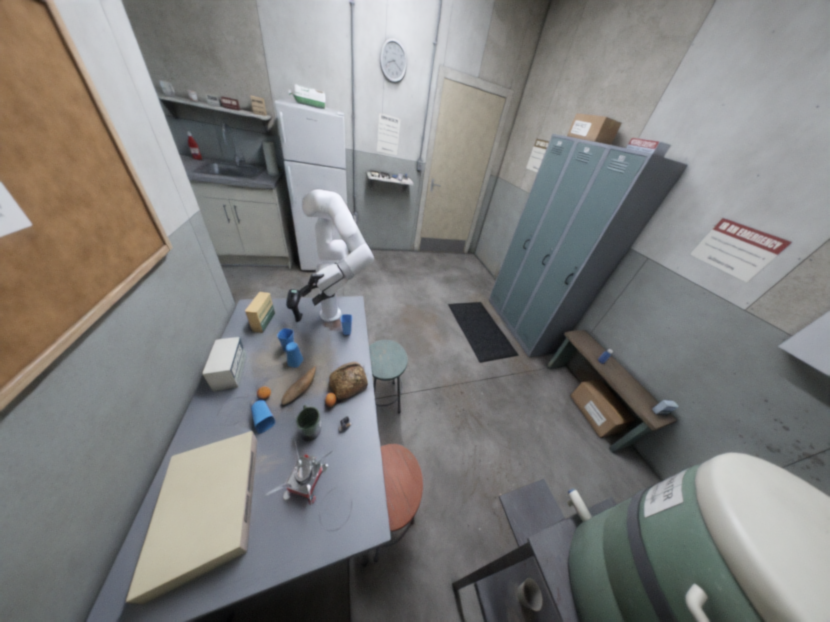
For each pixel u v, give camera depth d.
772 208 1.315
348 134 2.779
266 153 2.426
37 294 0.465
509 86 2.986
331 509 0.760
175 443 0.808
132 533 0.643
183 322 0.897
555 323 2.325
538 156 2.862
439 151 3.177
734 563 0.324
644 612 0.418
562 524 0.688
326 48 2.330
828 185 1.161
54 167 0.500
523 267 2.589
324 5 2.171
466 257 4.185
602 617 0.490
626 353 2.033
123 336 0.656
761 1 1.325
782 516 0.341
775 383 1.326
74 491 0.527
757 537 0.322
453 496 1.485
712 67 1.507
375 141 2.899
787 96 1.259
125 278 0.652
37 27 0.481
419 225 3.702
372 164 3.033
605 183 1.750
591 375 2.334
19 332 0.438
